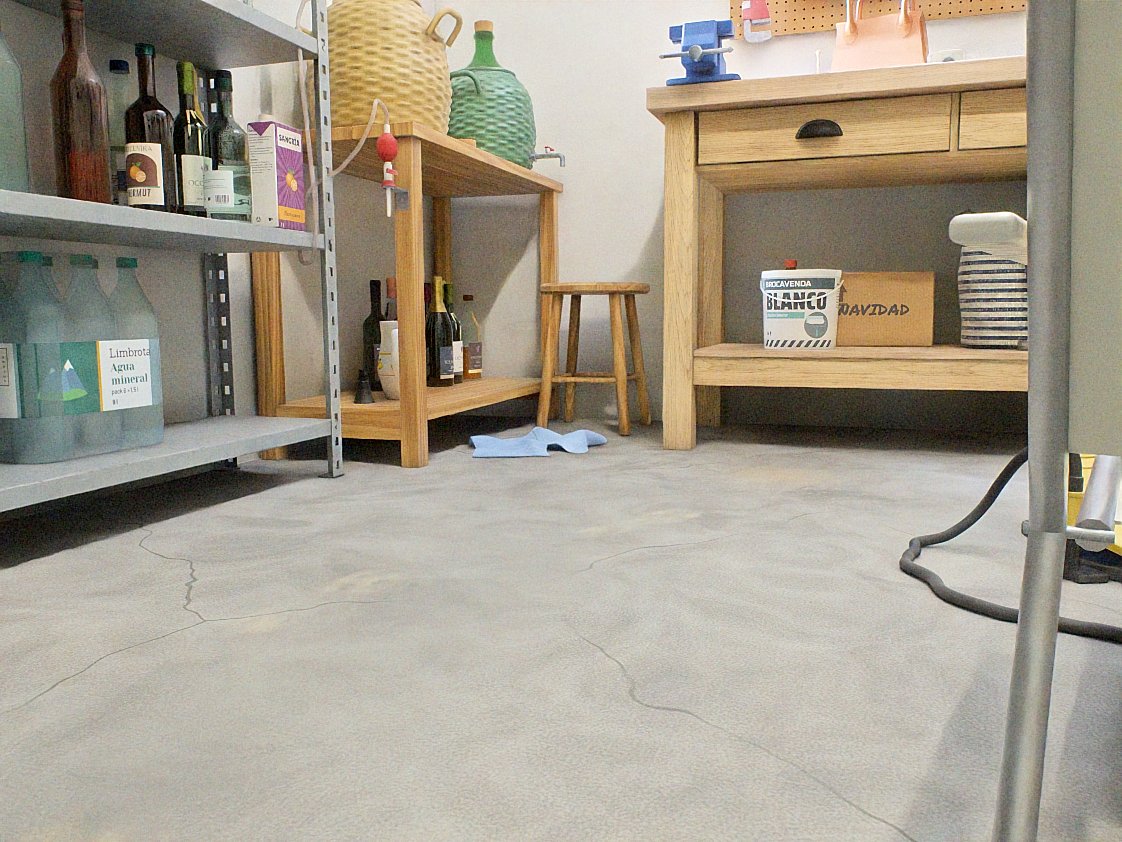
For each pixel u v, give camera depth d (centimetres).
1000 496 163.4
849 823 59.7
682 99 206.5
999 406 249.2
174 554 127.7
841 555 124.8
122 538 137.0
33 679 84.2
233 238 155.1
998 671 84.5
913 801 62.3
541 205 277.1
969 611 101.4
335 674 84.9
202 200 163.1
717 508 155.0
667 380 219.1
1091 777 65.3
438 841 58.0
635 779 65.5
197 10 150.9
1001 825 50.3
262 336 206.0
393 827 59.6
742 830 59.0
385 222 263.9
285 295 219.4
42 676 84.9
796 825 59.5
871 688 80.9
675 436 219.9
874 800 62.5
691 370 217.1
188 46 171.1
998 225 49.0
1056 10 43.0
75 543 134.2
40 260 133.2
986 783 64.6
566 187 281.8
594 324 283.6
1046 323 50.4
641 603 104.9
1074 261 48.9
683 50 200.1
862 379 206.9
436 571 118.4
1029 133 46.5
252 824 60.0
